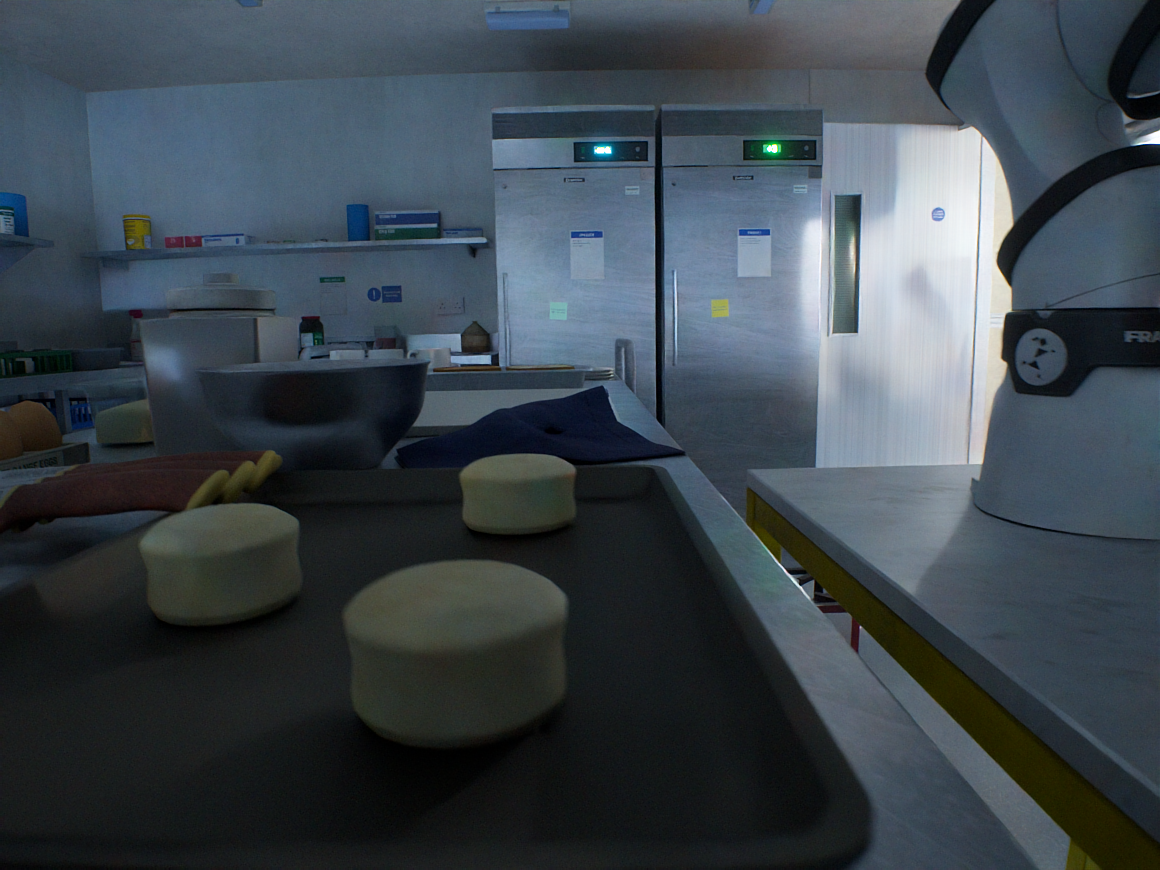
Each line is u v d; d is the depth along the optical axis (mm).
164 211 3897
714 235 3188
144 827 152
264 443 521
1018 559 405
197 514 279
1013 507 482
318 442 522
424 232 3762
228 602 258
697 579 274
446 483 463
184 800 162
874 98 3823
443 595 190
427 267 3948
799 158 3142
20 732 189
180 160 3858
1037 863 1324
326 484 463
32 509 364
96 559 293
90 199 3859
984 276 3864
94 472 395
